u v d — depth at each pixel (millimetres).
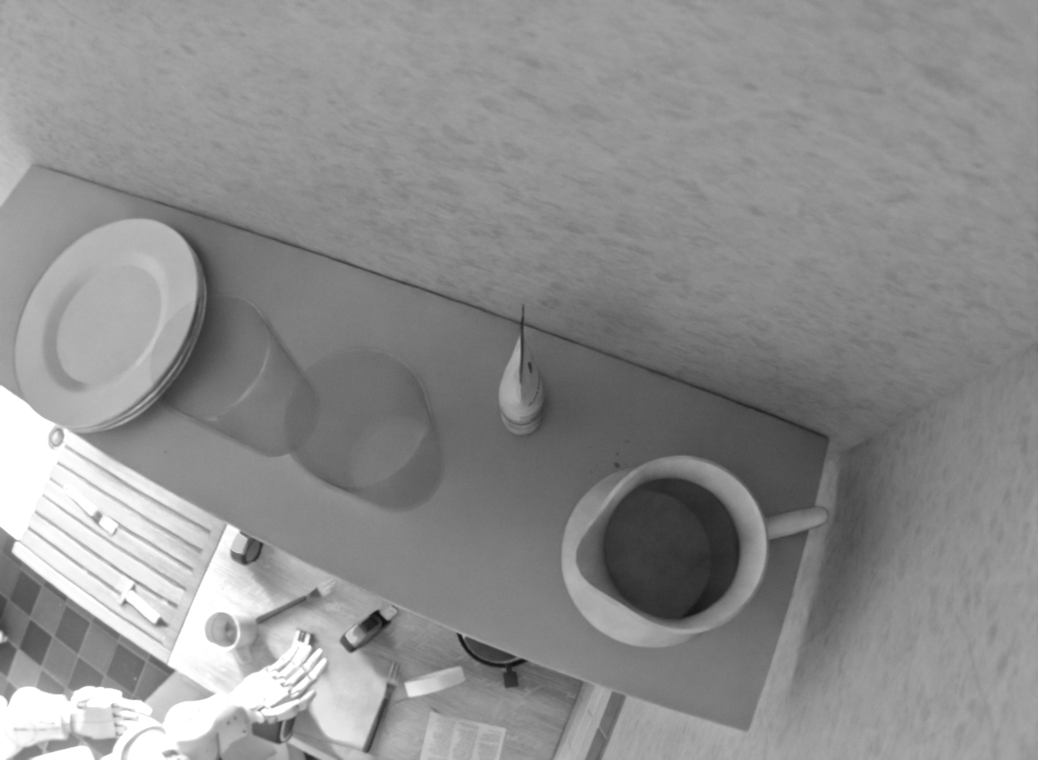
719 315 304
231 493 358
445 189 293
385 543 350
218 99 281
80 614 1889
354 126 269
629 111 204
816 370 312
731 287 277
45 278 382
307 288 409
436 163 275
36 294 378
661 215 251
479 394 383
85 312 383
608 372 390
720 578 325
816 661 310
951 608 212
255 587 1122
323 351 392
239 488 359
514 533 353
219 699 775
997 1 109
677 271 284
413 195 308
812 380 323
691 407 382
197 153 344
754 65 165
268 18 215
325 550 347
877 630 263
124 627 1076
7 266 419
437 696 1060
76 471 1196
